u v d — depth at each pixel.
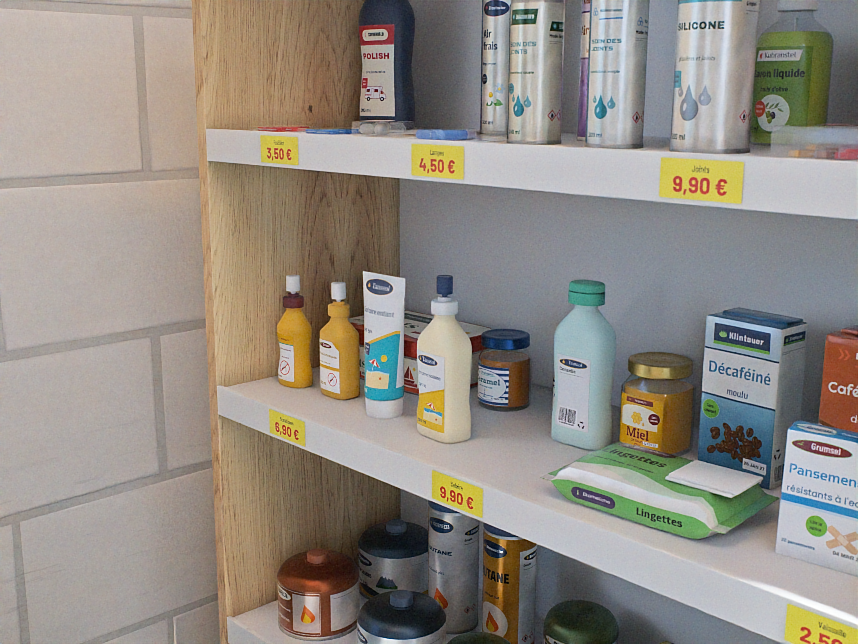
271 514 1.415
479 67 1.333
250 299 1.335
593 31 0.895
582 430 1.093
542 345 1.326
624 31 0.881
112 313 1.469
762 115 0.947
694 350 1.163
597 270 1.244
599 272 1.243
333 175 1.394
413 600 1.260
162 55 1.458
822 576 0.814
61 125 1.375
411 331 1.337
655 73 1.146
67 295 1.419
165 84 1.468
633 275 1.207
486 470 1.039
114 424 1.499
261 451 1.386
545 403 1.262
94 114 1.403
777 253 1.072
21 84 1.330
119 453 1.512
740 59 0.820
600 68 0.894
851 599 0.777
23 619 1.453
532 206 1.303
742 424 1.000
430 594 1.364
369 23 1.314
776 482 0.991
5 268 1.354
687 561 0.832
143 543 1.565
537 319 1.325
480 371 1.235
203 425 1.605
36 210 1.370
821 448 0.816
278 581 1.356
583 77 1.024
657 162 0.796
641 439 1.072
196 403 1.590
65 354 1.430
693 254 1.145
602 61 0.892
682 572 0.837
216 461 1.349
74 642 1.513
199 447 1.606
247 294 1.330
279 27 1.298
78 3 1.366
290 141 1.130
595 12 0.890
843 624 0.741
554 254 1.289
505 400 1.222
